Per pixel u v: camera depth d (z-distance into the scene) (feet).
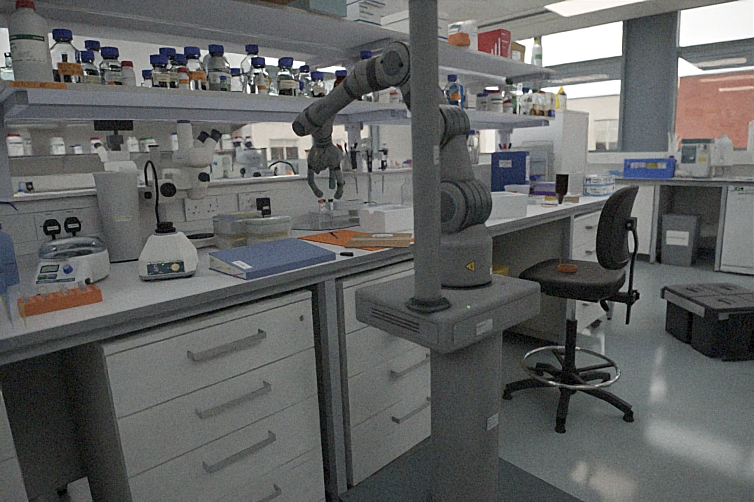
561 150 11.522
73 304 3.328
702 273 14.659
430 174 2.832
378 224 6.137
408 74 3.531
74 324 3.012
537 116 10.016
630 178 16.052
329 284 4.662
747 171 15.541
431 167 2.826
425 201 2.864
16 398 4.762
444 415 3.618
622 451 6.121
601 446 6.256
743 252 14.087
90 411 4.040
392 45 3.557
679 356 8.860
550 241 9.094
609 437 6.446
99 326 3.123
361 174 7.989
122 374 3.363
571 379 7.332
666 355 8.935
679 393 7.507
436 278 2.972
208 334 3.815
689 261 15.470
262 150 8.356
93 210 5.166
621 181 16.370
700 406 7.082
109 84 4.404
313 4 5.599
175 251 4.036
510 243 9.723
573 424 6.811
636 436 6.430
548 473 5.776
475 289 3.391
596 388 6.674
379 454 5.517
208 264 4.613
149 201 5.248
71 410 5.159
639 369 8.420
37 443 4.940
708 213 16.536
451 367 3.499
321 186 7.412
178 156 5.451
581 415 7.036
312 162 5.090
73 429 5.191
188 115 5.926
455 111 3.442
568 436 6.525
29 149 12.484
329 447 5.052
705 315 8.641
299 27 6.169
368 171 7.200
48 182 13.334
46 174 13.430
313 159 5.077
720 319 8.358
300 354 4.514
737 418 6.692
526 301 3.393
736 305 8.477
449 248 3.390
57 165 13.605
